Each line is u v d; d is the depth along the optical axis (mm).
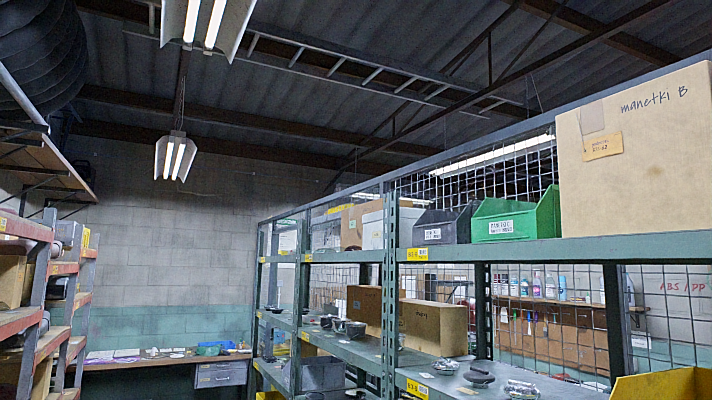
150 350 4091
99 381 3953
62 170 2618
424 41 3413
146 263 4263
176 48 3353
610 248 673
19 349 1869
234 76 3704
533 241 810
